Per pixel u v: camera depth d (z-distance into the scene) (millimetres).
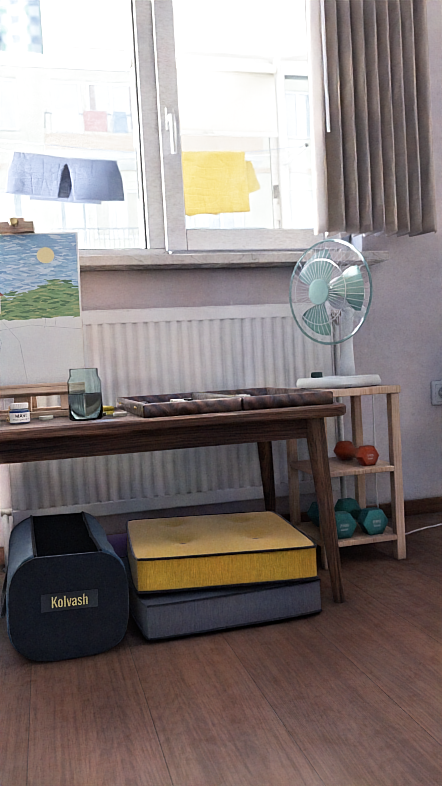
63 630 1366
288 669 1276
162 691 1217
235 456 2130
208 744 1040
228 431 1557
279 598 1500
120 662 1347
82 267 2042
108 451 1491
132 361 2043
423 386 2425
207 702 1169
